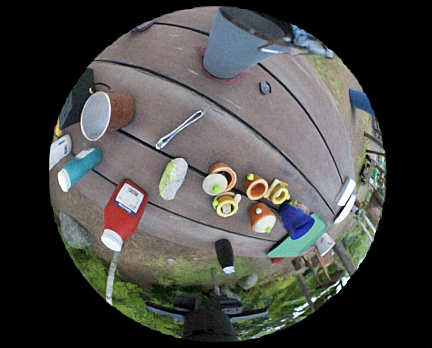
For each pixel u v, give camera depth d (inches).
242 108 10.37
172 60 7.38
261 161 12.98
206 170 12.52
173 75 8.14
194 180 12.80
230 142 11.64
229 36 2.48
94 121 6.22
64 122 3.61
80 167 6.25
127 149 10.24
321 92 9.91
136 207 9.96
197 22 5.19
